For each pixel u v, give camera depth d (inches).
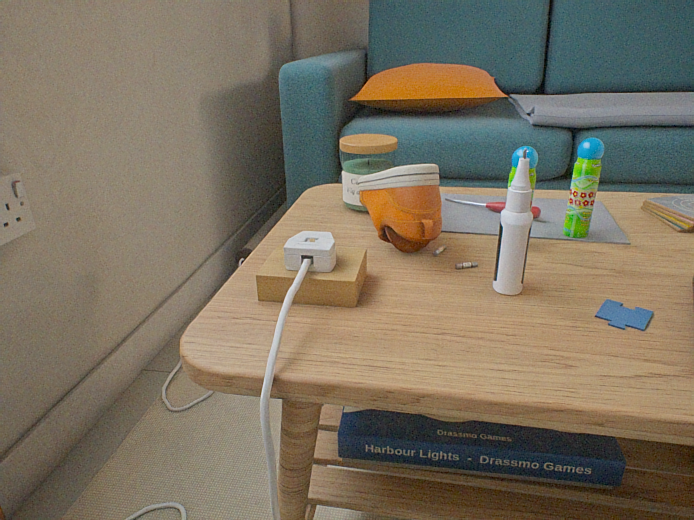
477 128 50.40
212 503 31.20
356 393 15.47
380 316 18.94
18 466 31.25
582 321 18.46
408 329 18.10
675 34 61.88
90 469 34.22
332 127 52.24
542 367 16.02
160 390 41.44
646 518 22.40
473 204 29.87
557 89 65.59
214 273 56.85
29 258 31.57
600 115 47.92
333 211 29.92
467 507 22.89
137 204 42.36
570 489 23.75
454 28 65.76
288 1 79.39
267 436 15.73
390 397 15.31
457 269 22.53
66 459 35.07
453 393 14.97
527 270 22.34
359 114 58.69
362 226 27.58
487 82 53.29
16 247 30.57
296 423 19.36
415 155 51.58
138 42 41.39
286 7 78.56
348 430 24.57
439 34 66.17
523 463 23.55
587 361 16.28
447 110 55.68
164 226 46.72
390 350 16.94
